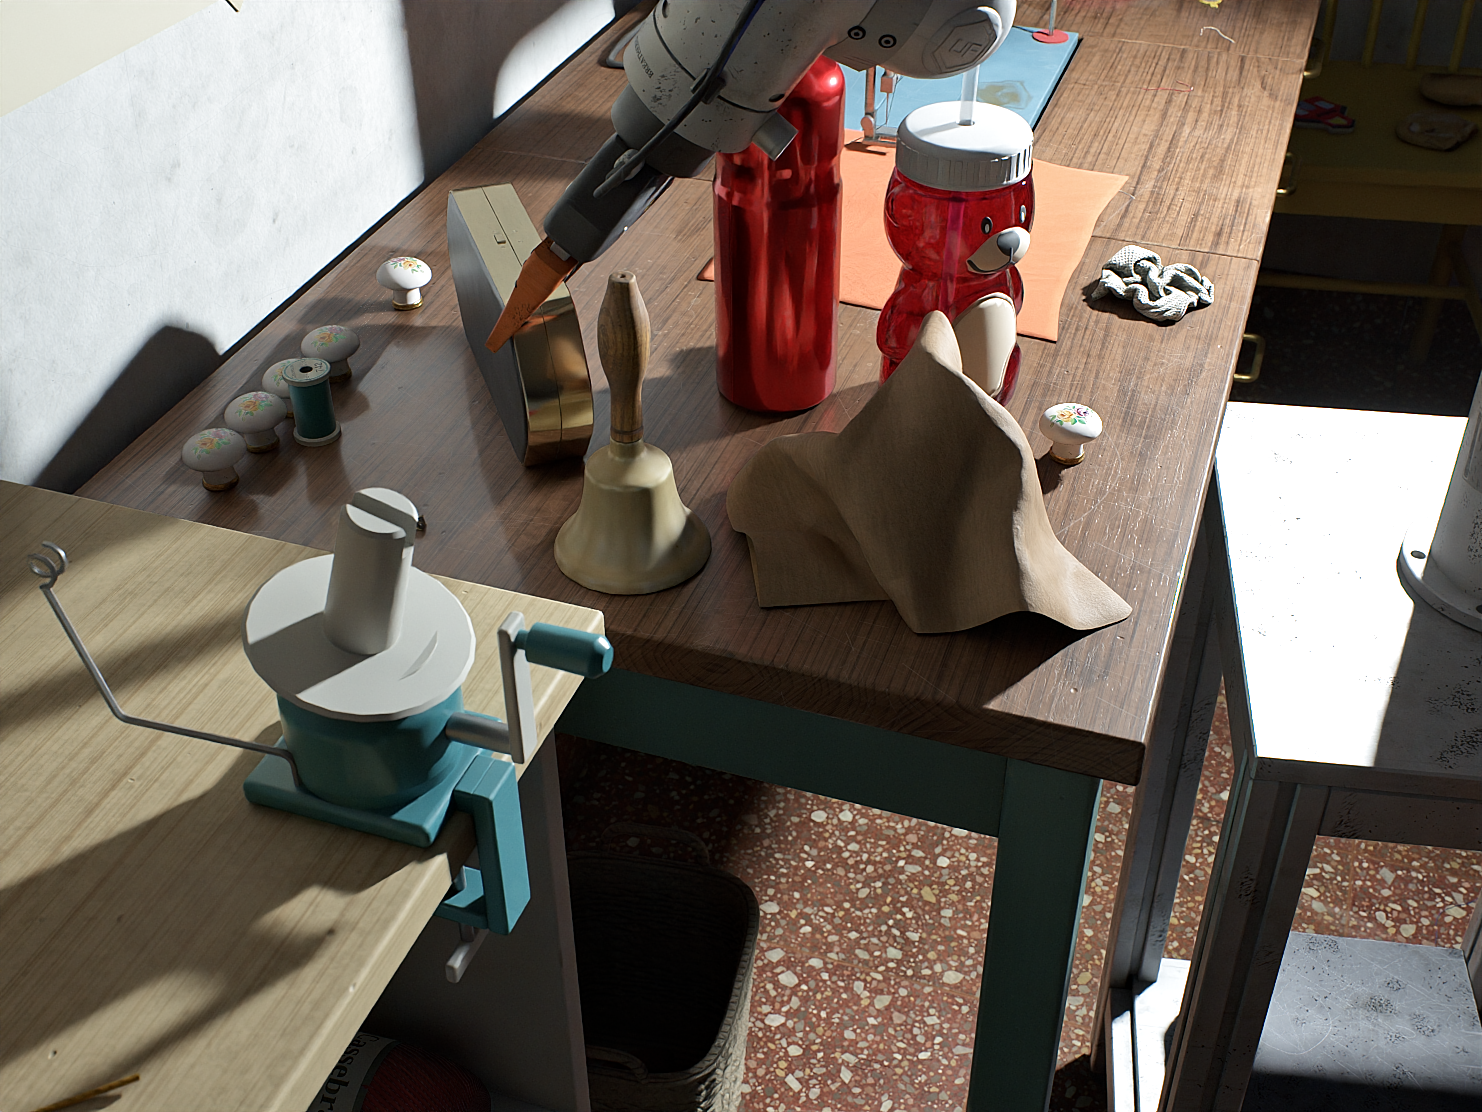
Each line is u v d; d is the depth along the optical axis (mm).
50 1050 602
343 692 642
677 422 1003
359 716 637
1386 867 1738
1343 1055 1256
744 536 912
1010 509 831
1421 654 935
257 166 1082
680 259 1168
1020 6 1565
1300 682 917
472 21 1314
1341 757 871
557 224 833
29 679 761
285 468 966
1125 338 1079
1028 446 855
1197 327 1090
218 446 932
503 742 670
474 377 1044
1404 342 2574
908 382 850
